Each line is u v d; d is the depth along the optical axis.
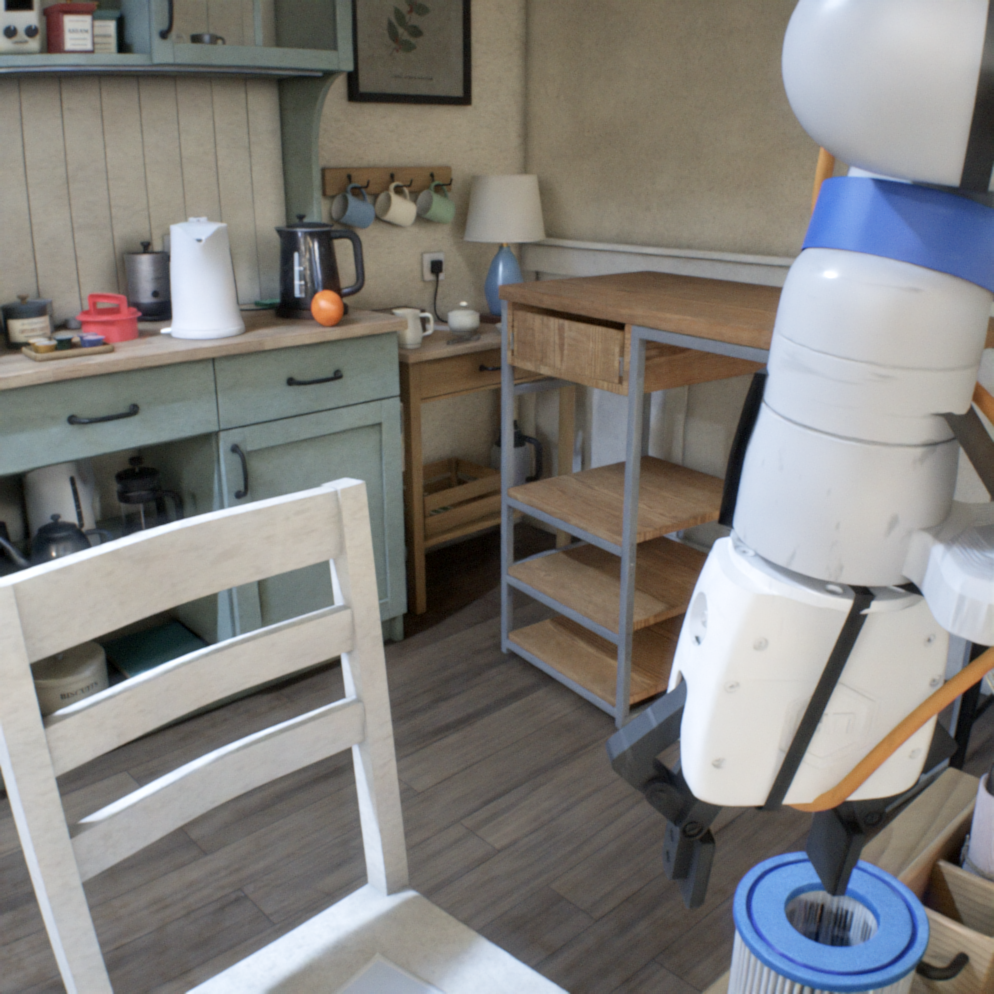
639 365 2.040
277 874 1.851
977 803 0.668
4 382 1.825
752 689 0.370
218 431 2.194
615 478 2.583
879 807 0.423
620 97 2.901
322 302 2.267
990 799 0.651
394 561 2.623
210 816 2.014
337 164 2.766
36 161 2.197
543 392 3.400
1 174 2.151
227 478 2.224
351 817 2.013
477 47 2.998
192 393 2.118
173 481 2.409
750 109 2.601
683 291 2.243
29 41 1.940
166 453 2.403
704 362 2.187
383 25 2.745
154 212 2.416
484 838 1.951
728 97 2.640
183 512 2.286
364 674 1.092
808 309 0.326
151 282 2.346
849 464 0.330
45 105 2.178
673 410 2.988
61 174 2.243
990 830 0.654
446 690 2.484
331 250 2.411
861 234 0.320
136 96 2.316
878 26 0.268
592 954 1.663
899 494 0.331
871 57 0.271
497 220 2.902
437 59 2.896
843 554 0.341
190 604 2.498
